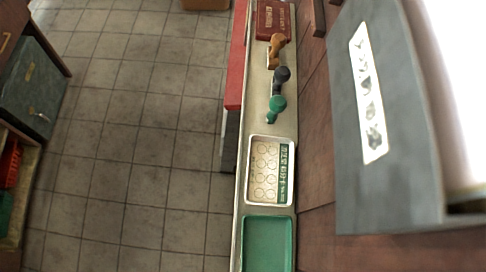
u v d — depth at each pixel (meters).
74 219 1.188
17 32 0.899
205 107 1.492
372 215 0.126
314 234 0.316
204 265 1.212
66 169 1.264
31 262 1.074
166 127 1.422
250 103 0.447
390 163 0.117
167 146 1.388
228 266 1.226
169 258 1.200
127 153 1.344
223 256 1.239
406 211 0.101
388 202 0.115
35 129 1.142
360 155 0.146
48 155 1.272
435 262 0.126
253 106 0.445
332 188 0.273
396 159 0.113
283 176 0.405
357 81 0.157
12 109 0.960
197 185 1.341
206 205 1.314
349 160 0.159
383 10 0.130
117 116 1.404
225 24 1.714
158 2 1.716
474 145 0.092
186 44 1.621
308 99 0.400
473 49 0.096
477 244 0.102
